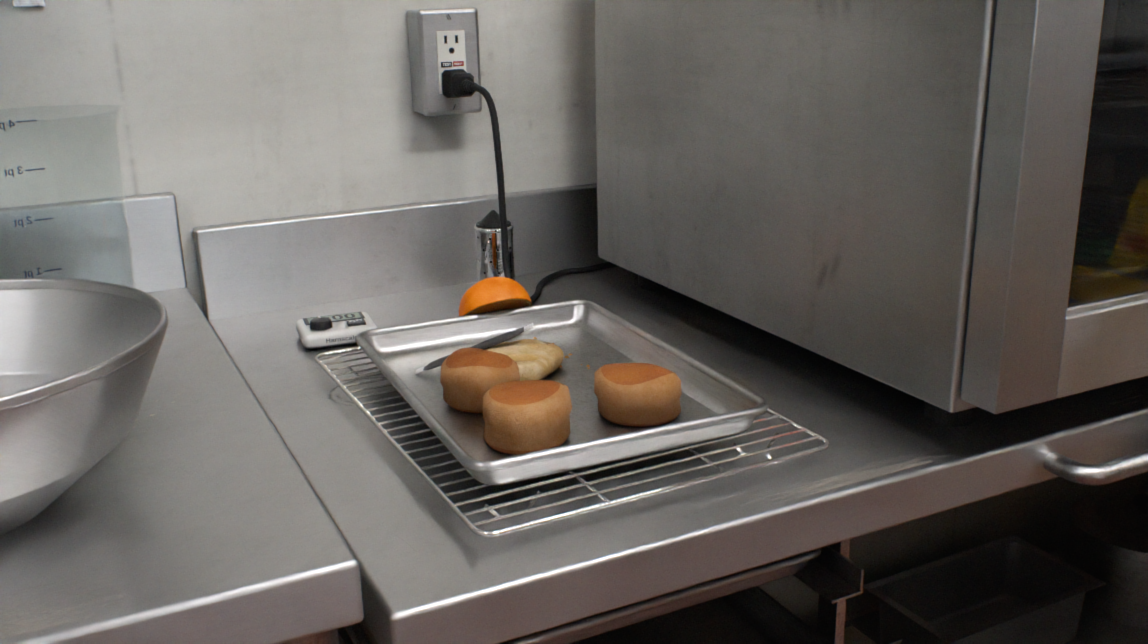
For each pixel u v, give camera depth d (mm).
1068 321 786
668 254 1142
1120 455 890
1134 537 1695
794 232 945
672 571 706
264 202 1200
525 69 1296
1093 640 1678
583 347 1010
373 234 1240
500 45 1275
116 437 640
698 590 858
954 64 755
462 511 742
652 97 1123
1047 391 795
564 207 1341
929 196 795
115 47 1094
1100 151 1233
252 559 605
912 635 1592
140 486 697
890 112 818
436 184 1284
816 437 811
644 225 1178
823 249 913
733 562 728
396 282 1268
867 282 870
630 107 1167
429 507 749
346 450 844
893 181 826
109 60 1094
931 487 797
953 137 766
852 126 858
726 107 1008
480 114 1286
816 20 877
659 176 1134
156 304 704
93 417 601
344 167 1229
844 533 769
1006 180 735
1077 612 1658
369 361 1043
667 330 1116
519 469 734
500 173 1125
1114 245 1111
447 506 750
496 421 780
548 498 758
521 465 727
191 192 1162
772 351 1047
